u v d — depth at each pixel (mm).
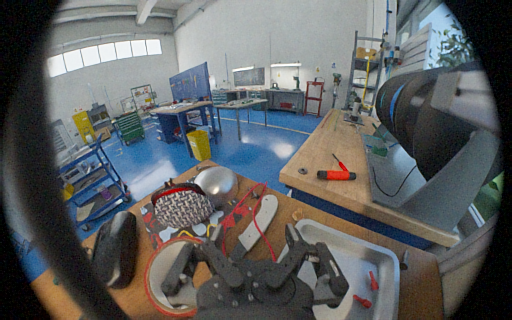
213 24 4799
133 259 159
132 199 1423
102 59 4012
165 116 2619
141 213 260
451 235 108
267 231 231
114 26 3470
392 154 414
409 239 213
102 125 5481
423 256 114
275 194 309
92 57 3481
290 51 3929
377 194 256
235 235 226
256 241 204
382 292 99
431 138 138
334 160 417
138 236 209
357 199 268
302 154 459
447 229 120
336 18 2406
